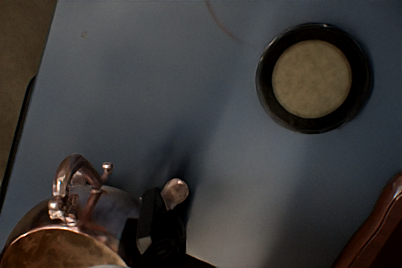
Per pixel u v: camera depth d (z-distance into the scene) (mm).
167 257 178
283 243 270
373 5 223
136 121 267
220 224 275
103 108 269
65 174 192
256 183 262
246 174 262
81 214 214
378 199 247
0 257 222
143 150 271
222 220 274
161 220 211
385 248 241
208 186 269
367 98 236
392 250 232
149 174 275
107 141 275
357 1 224
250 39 240
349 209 255
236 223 272
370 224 249
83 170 209
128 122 268
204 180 269
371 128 240
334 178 252
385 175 245
